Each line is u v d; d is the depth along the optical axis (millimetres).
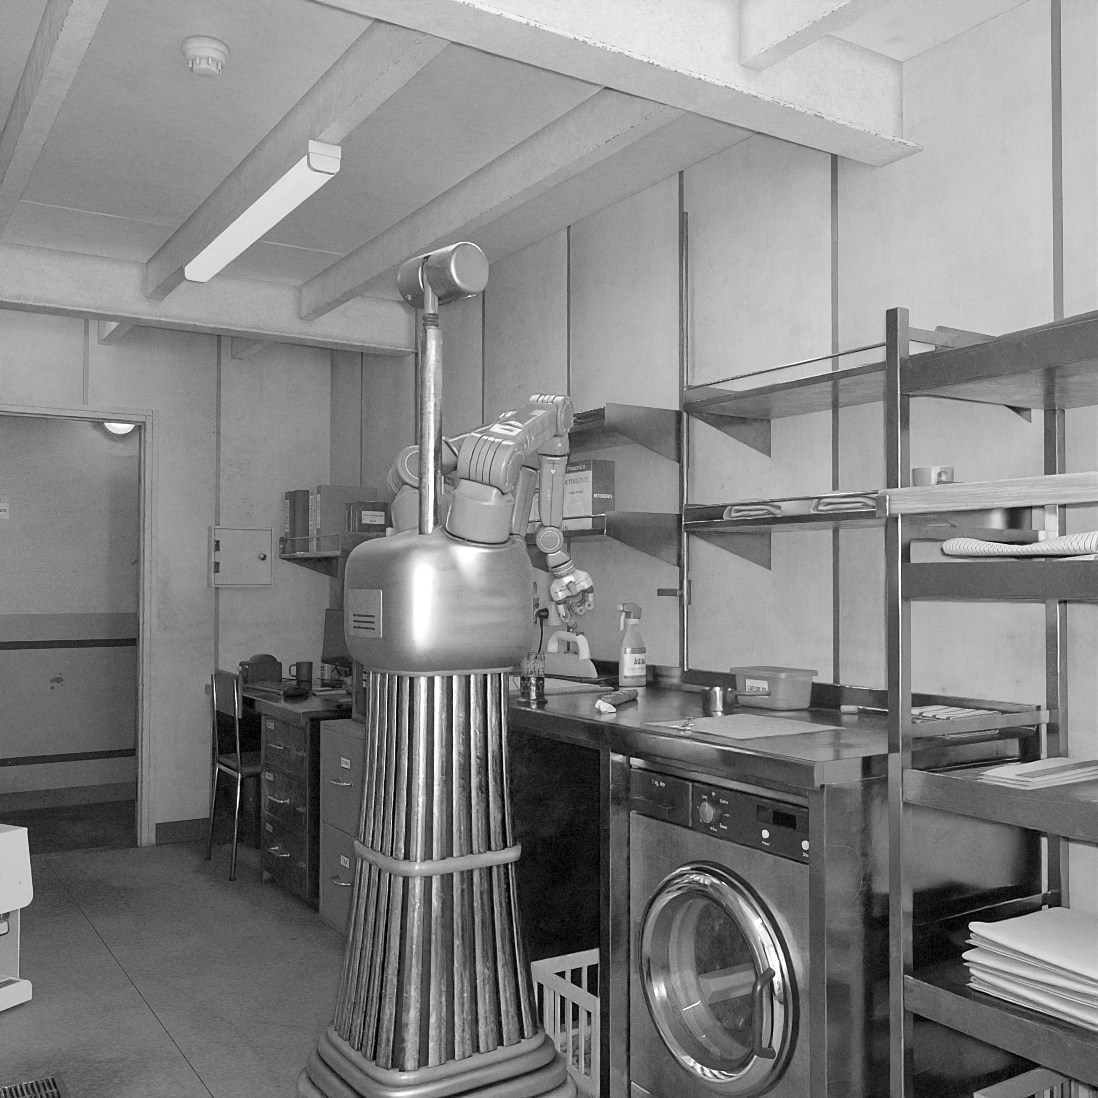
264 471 5437
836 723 2424
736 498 3043
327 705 4257
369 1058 2265
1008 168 2340
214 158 3178
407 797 2305
